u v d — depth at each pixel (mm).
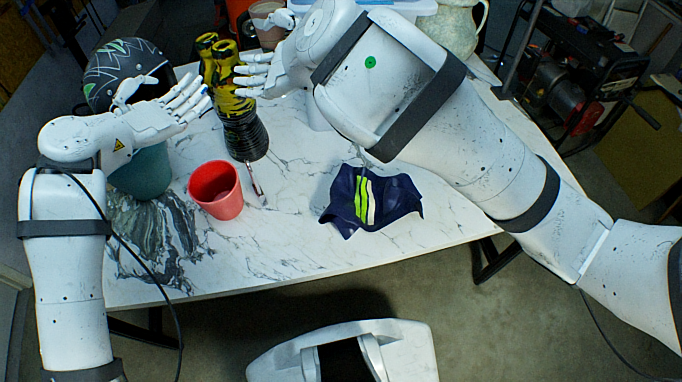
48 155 257
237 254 584
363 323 874
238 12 1255
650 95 1189
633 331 1044
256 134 664
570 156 1662
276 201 653
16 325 1057
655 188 1281
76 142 280
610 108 1642
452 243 608
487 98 850
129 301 521
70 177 254
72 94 1795
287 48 298
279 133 767
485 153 236
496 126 238
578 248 274
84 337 232
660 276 143
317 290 1251
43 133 260
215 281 552
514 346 1082
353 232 605
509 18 2776
